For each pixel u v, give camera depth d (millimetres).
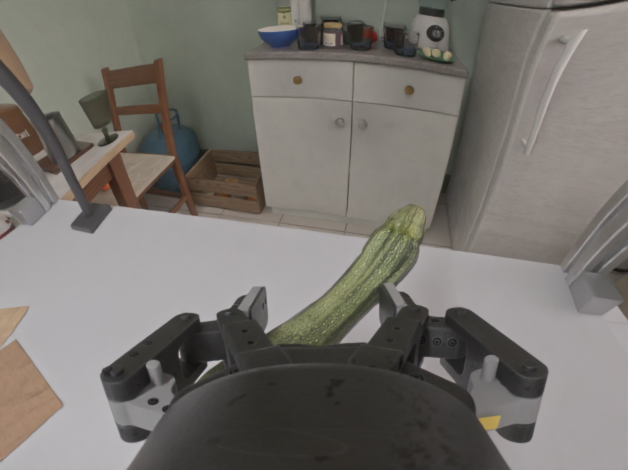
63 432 230
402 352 84
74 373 271
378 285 174
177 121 1671
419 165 1230
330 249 396
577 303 311
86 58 1168
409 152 1201
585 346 277
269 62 1058
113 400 76
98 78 1267
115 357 289
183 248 402
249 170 1854
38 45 985
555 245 1031
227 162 1983
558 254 1056
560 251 1043
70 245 411
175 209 1405
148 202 1792
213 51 1456
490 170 994
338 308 165
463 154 1376
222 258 389
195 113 1762
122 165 855
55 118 634
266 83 1123
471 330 105
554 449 215
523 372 74
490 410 71
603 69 613
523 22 697
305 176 1400
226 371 89
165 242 410
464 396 71
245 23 1321
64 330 307
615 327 294
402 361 83
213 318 329
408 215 181
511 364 79
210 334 125
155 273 373
